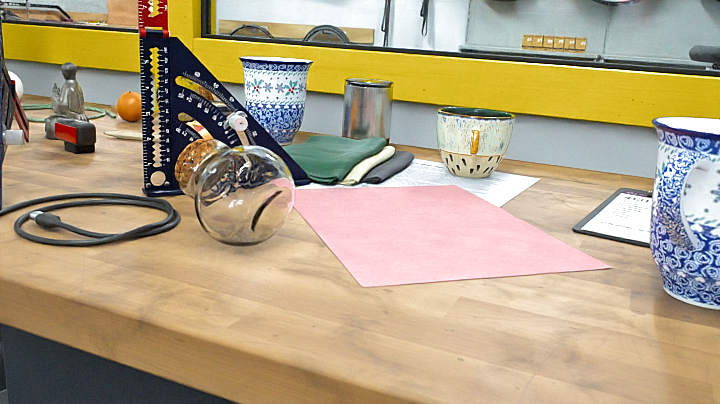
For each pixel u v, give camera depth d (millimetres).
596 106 990
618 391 342
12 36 1482
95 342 418
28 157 795
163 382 457
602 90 982
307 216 619
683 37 4357
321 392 350
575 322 423
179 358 389
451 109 864
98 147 879
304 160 790
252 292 439
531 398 331
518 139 1074
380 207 663
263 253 515
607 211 691
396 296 447
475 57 1076
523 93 1032
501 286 477
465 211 667
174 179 668
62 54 1429
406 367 354
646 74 952
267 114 939
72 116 931
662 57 4435
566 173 897
